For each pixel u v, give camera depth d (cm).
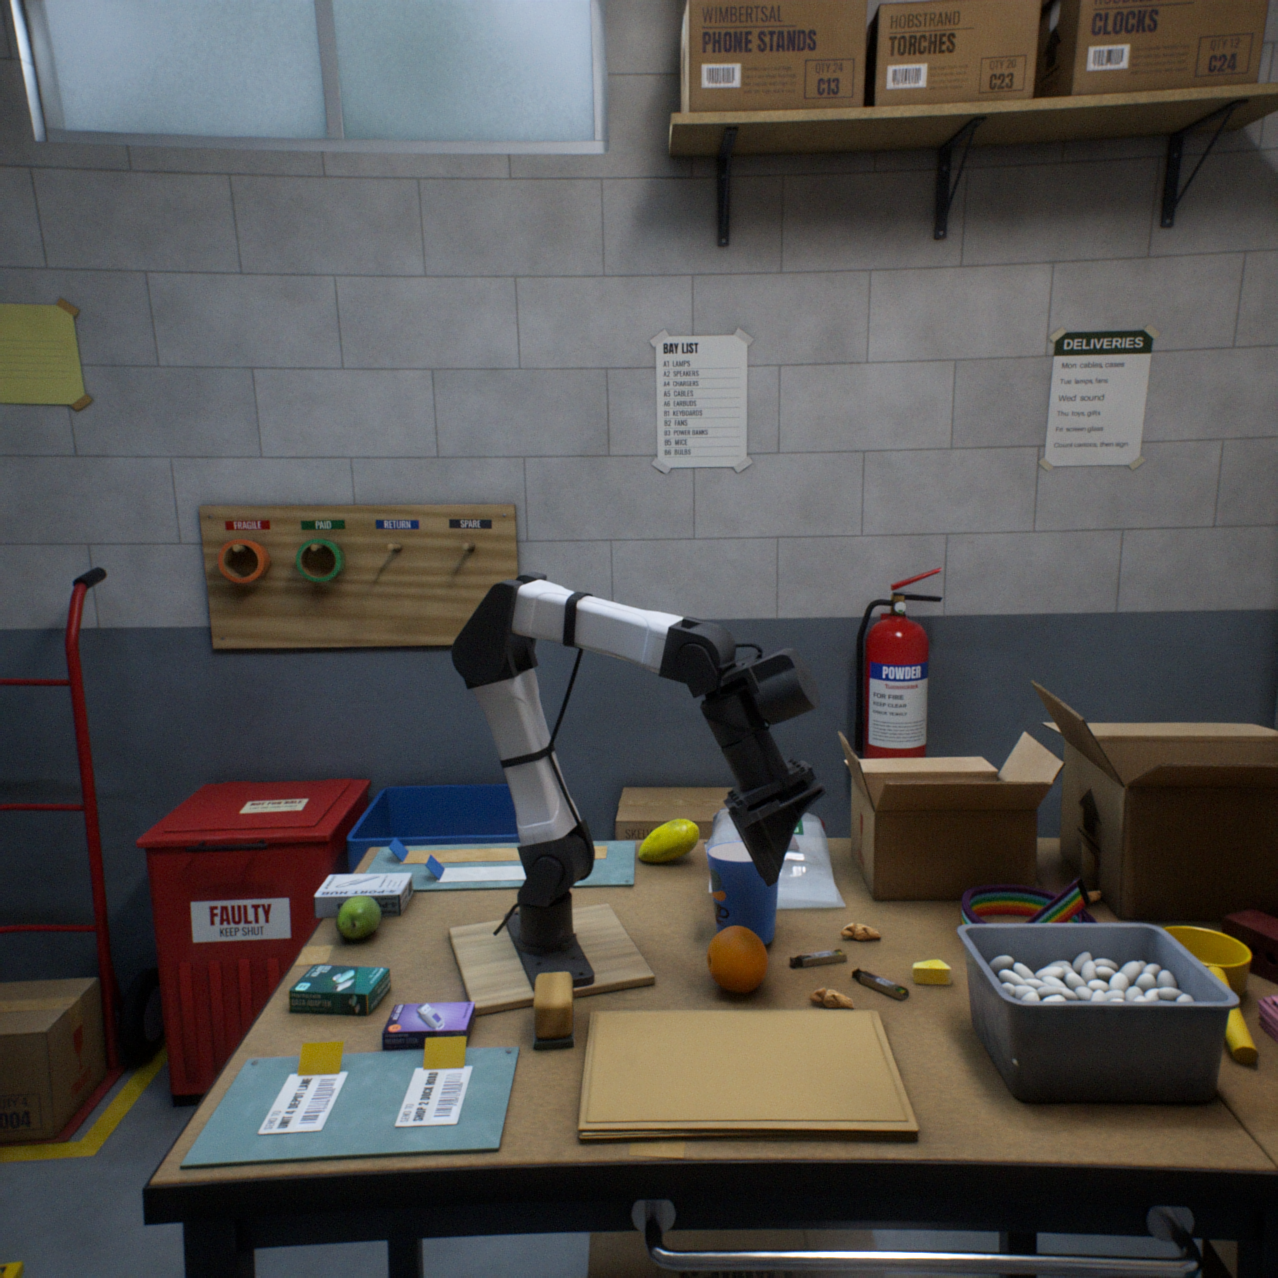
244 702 286.0
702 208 264.2
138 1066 282.3
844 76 233.6
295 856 252.6
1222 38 233.0
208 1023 260.7
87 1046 268.1
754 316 268.8
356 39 263.8
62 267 266.5
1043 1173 104.1
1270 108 244.5
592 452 274.6
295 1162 105.5
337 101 264.5
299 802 268.8
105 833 292.2
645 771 290.2
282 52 264.3
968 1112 110.6
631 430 273.6
